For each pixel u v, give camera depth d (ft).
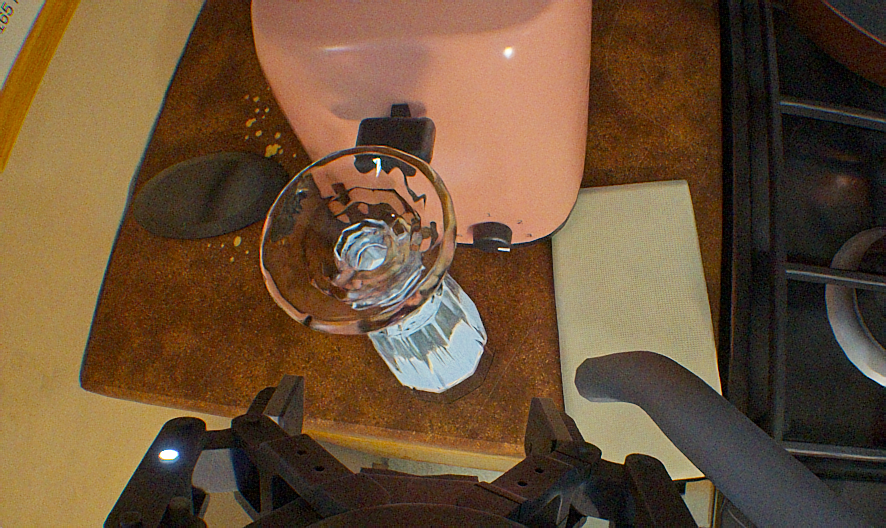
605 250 1.326
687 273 1.309
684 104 1.413
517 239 1.275
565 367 1.272
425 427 1.272
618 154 1.389
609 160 1.387
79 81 1.199
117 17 1.269
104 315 1.375
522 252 1.346
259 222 1.402
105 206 1.378
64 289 1.273
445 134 0.913
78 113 1.220
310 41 0.771
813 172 1.396
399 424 1.276
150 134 1.505
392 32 0.763
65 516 1.319
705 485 1.333
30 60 0.990
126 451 1.564
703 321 1.284
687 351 1.270
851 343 1.284
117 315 1.373
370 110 0.864
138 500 0.402
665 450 1.223
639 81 1.434
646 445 1.228
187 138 1.476
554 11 0.766
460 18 0.761
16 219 1.093
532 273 1.334
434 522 0.309
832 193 1.381
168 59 1.510
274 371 1.317
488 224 1.188
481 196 1.095
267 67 0.822
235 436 0.534
